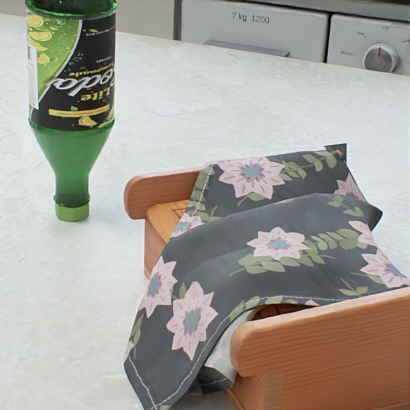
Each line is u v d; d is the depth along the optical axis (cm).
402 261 68.0
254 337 45.9
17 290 62.3
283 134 90.1
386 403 51.4
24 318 59.3
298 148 87.0
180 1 134.8
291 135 89.9
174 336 53.0
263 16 129.0
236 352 46.0
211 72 106.9
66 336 57.6
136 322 55.5
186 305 53.1
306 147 87.3
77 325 58.8
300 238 55.7
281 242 55.2
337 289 52.2
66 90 64.9
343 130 91.7
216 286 52.2
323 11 130.7
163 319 54.0
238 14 130.4
